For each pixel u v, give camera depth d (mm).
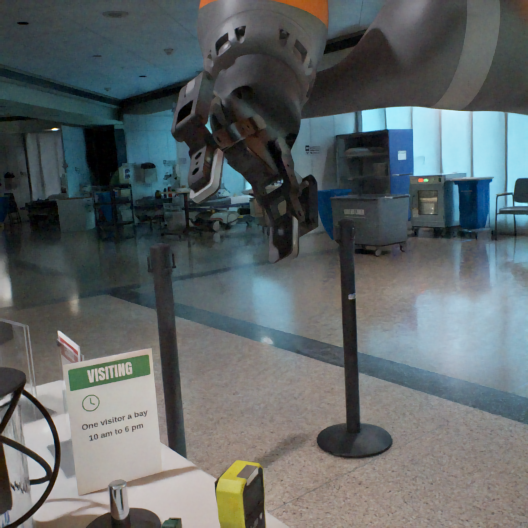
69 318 5501
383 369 3655
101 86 14350
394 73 603
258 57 492
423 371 3579
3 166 18250
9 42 9288
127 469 1001
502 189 9317
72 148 17690
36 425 1258
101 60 11163
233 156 450
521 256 7309
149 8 7866
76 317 5524
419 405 3091
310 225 474
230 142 425
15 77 11384
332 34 10134
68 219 14623
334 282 6415
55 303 6208
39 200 17765
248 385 3525
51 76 12550
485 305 5050
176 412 2135
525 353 3788
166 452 1101
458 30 569
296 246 440
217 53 513
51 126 18823
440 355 3849
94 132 19179
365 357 3899
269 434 2861
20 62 10888
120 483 849
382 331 4468
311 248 9127
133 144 15349
